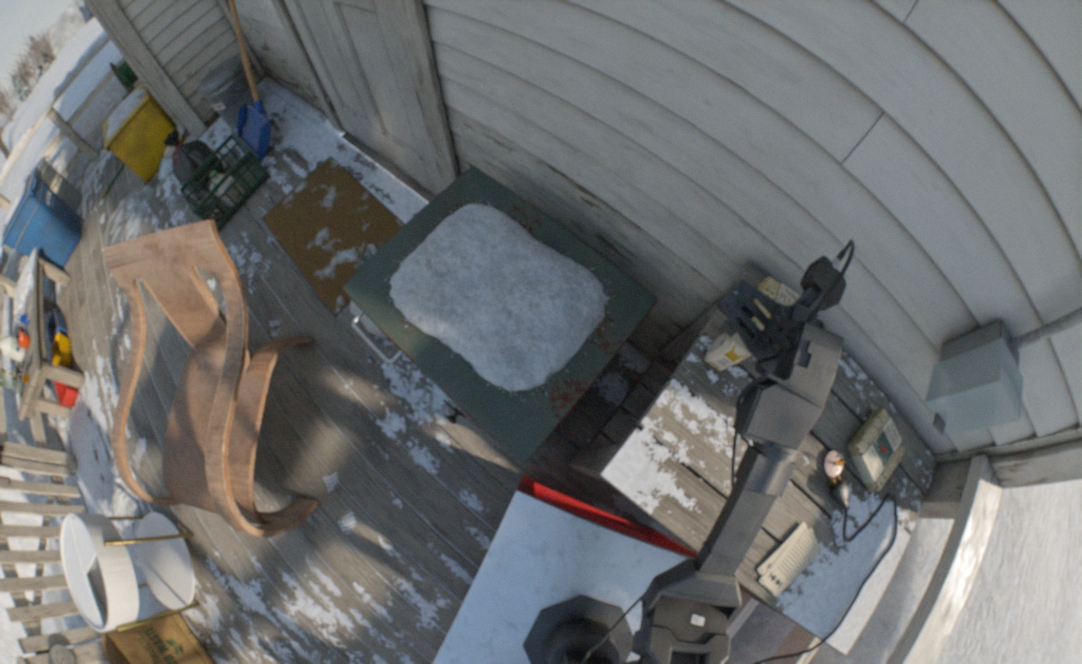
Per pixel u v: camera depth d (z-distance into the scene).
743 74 0.387
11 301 0.991
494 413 0.736
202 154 1.417
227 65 1.428
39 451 0.802
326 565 1.120
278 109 1.792
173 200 1.604
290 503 1.178
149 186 1.659
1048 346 0.211
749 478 0.295
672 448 0.534
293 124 1.738
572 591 0.625
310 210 1.539
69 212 1.446
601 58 0.520
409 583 1.119
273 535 0.877
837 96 0.316
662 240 0.795
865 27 0.223
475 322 0.757
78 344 1.306
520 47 0.611
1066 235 0.135
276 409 1.281
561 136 0.748
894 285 0.424
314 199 1.558
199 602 0.992
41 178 1.120
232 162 1.670
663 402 0.554
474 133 0.968
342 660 0.999
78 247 1.533
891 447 0.497
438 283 0.783
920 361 0.459
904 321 0.451
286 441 1.247
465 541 1.175
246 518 0.905
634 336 1.279
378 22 0.788
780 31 0.301
